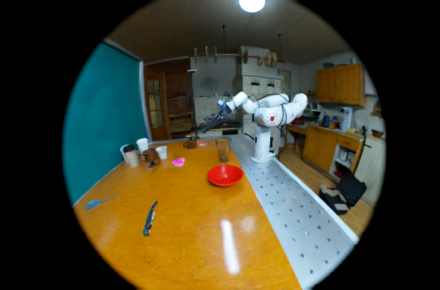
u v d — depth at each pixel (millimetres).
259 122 598
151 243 230
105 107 547
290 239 235
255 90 1847
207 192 451
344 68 1091
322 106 2031
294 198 378
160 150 729
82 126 368
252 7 683
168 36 1235
